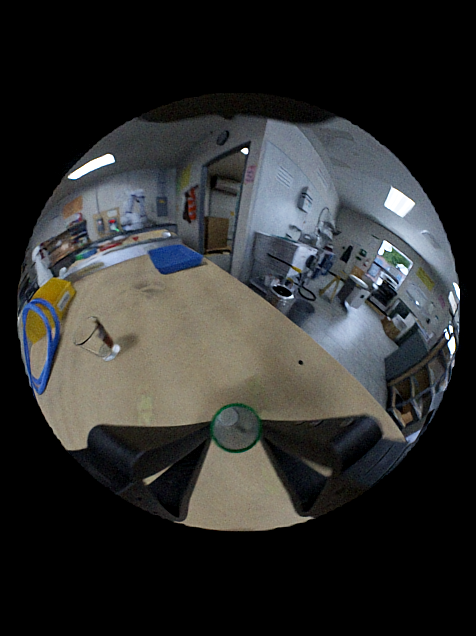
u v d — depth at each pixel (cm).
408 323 114.8
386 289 226.0
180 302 21.4
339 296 221.2
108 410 5.9
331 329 147.1
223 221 251.4
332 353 115.1
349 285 191.2
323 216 209.0
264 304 24.8
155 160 99.9
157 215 253.7
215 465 5.4
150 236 57.8
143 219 138.3
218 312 21.0
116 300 18.6
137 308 18.3
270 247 121.6
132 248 34.9
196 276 29.6
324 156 60.1
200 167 116.4
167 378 11.4
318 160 73.8
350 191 122.7
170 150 79.9
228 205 378.6
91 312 14.5
